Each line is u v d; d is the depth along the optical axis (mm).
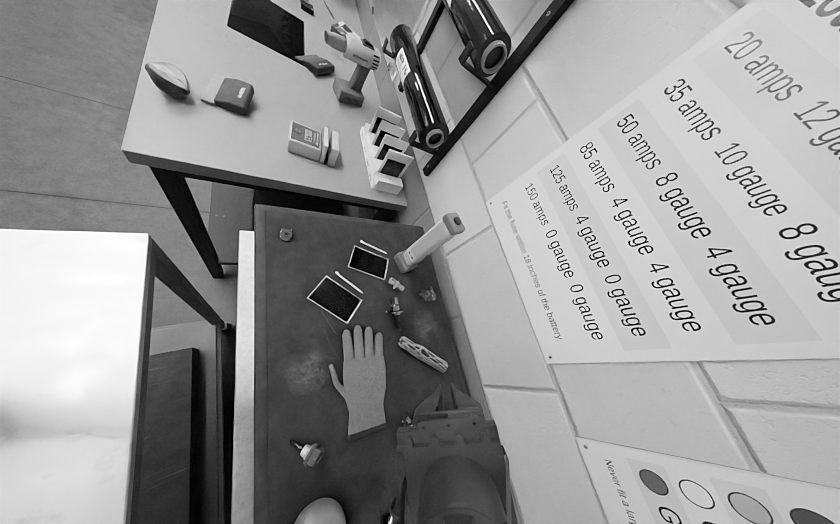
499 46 457
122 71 1298
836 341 223
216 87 615
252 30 787
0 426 244
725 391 281
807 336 235
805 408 239
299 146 661
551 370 451
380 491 411
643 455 339
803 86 235
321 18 1067
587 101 396
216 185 1143
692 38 299
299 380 408
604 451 378
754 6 258
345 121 875
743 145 265
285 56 829
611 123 365
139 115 497
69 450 260
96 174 1068
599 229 380
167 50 589
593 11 388
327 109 844
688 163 300
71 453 260
